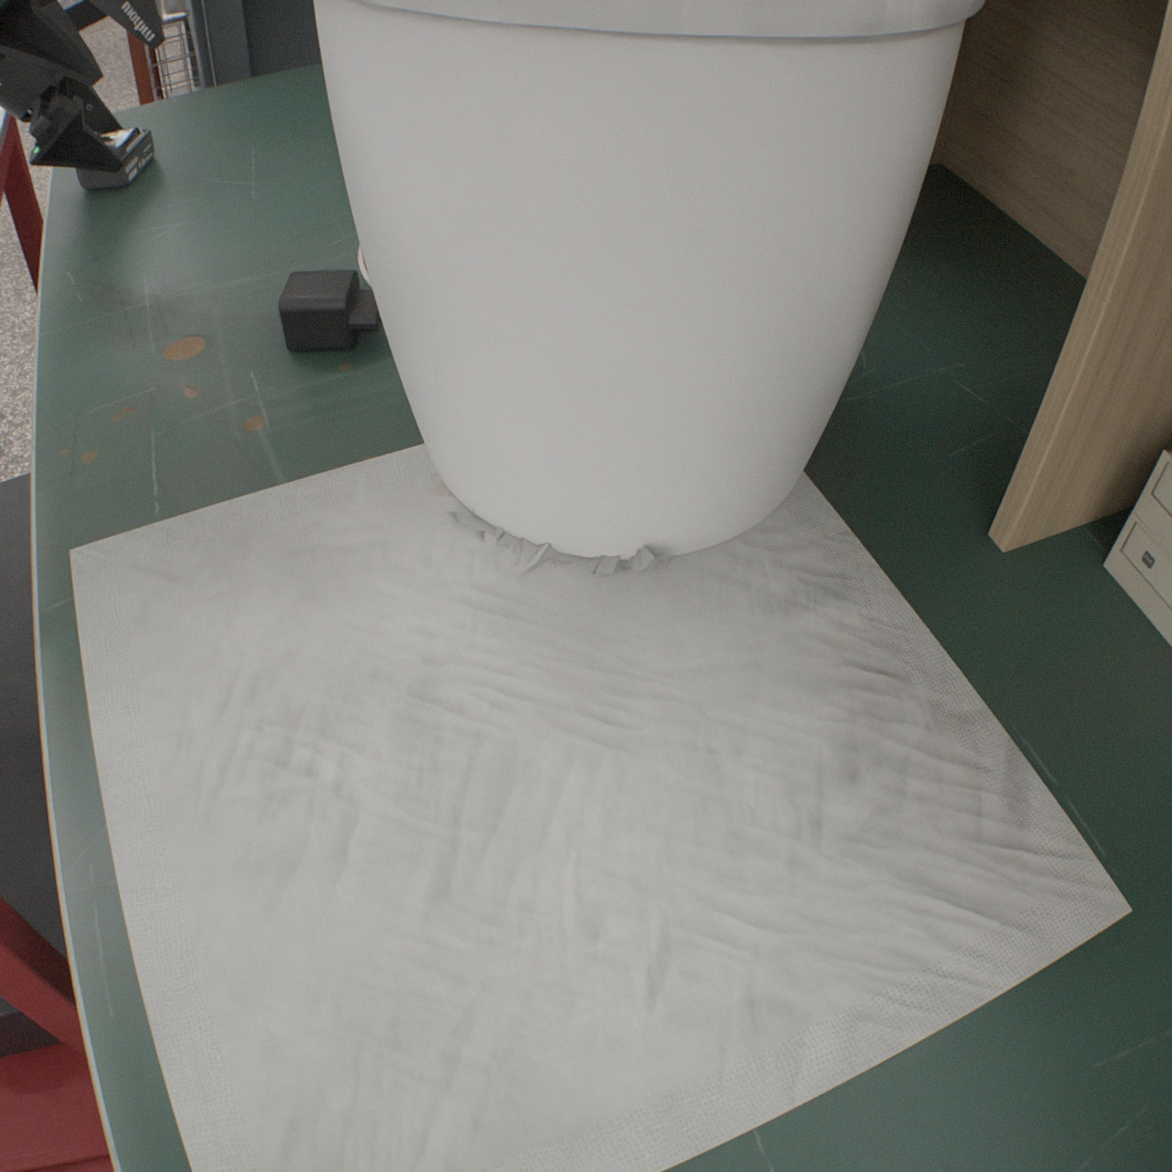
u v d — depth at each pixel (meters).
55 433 0.559
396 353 0.461
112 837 0.396
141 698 0.441
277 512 0.517
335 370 0.595
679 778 0.424
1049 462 0.464
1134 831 0.408
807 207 0.336
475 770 0.424
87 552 0.497
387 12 0.297
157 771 0.418
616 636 0.471
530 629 0.473
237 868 0.391
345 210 0.722
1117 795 0.420
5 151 0.930
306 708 0.441
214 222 0.715
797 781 0.424
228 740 0.429
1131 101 0.588
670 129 0.301
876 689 0.455
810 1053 0.349
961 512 0.531
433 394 0.447
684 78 0.287
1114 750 0.435
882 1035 0.353
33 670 1.028
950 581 0.499
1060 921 0.381
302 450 0.549
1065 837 0.406
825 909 0.387
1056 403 0.440
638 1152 0.326
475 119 0.311
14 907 0.851
